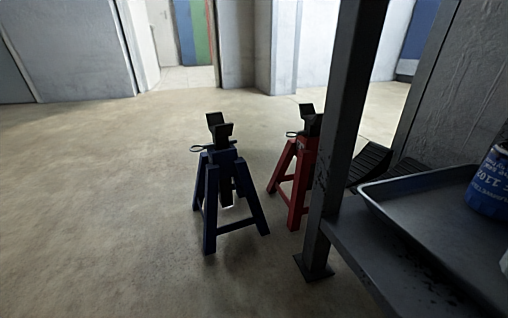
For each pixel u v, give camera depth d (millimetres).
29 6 1658
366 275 288
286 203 611
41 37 1749
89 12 1752
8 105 1882
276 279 456
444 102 622
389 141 1050
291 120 1361
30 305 426
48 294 443
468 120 576
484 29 526
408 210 387
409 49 2274
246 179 510
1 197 733
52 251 534
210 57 4663
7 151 1055
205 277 463
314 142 539
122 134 1224
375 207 357
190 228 589
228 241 547
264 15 1820
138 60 2186
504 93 508
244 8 2019
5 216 651
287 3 1651
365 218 377
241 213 637
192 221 612
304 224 591
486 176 355
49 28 1737
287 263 488
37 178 832
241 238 555
